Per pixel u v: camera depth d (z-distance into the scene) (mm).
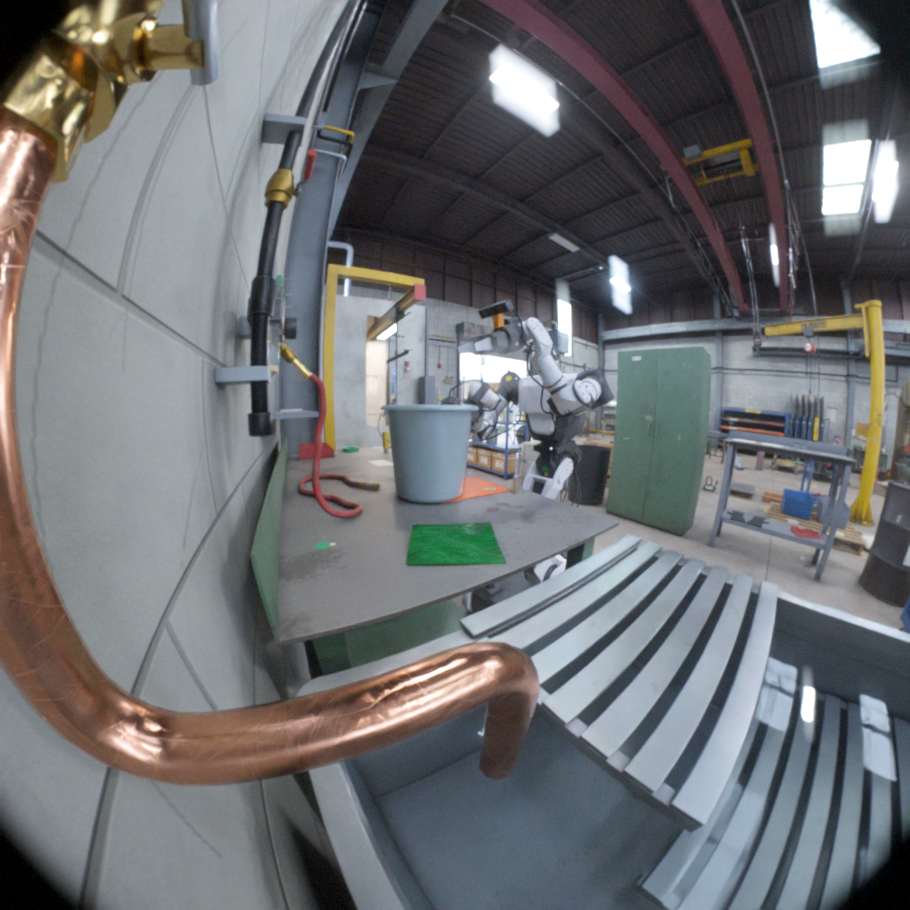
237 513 399
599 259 8308
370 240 7627
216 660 178
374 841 92
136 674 71
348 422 2773
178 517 178
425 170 4744
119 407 101
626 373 2689
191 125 79
